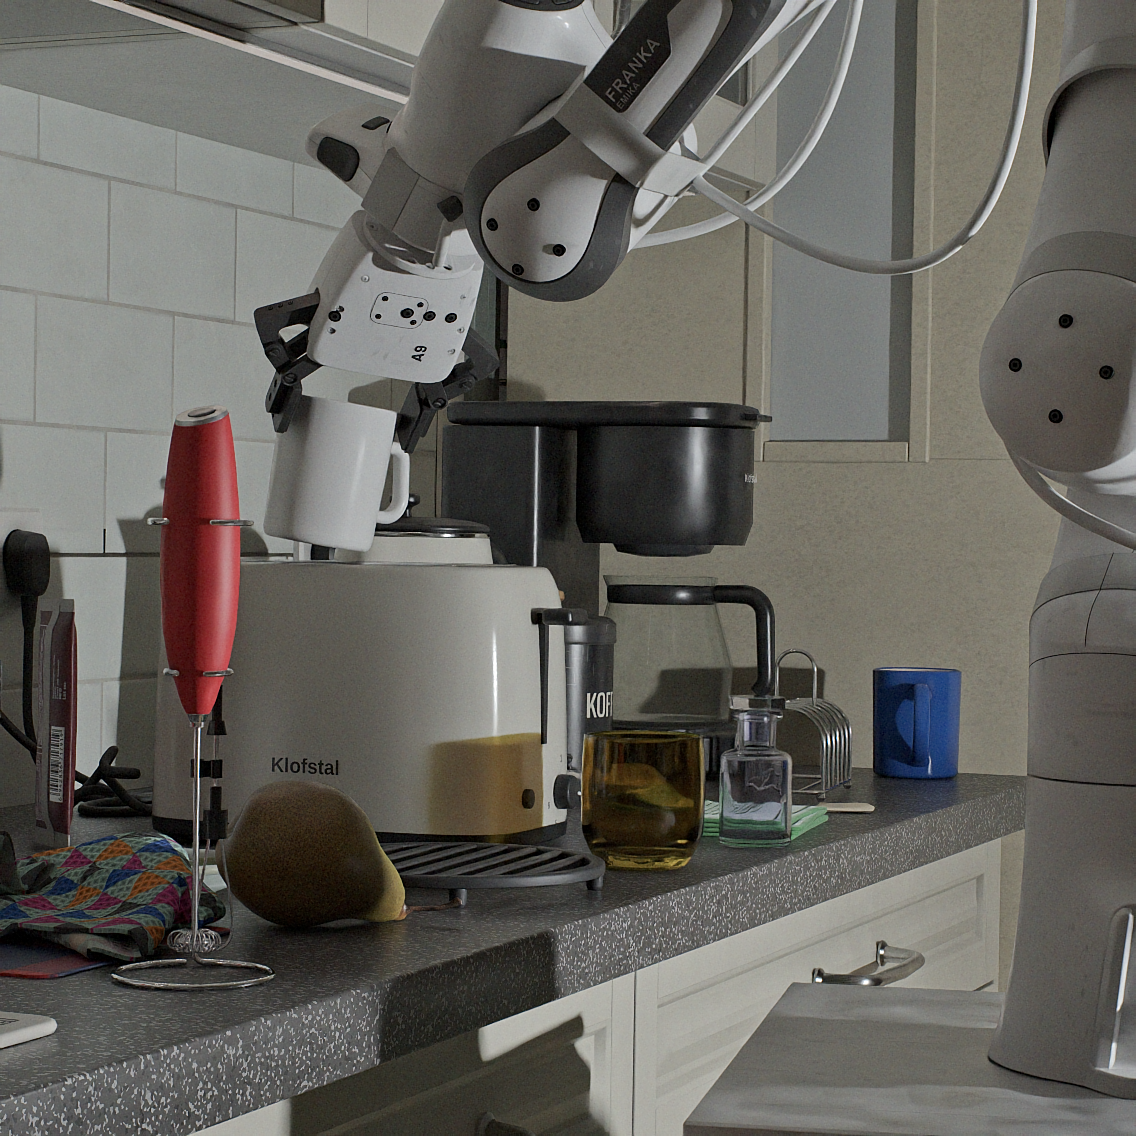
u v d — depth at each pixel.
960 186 2.650
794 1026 1.462
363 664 1.829
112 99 2.150
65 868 1.517
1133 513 1.387
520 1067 1.590
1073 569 1.367
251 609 1.860
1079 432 1.264
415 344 1.803
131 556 2.270
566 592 2.544
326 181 2.560
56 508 2.167
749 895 1.799
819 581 2.712
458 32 1.651
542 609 1.880
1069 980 1.327
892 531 2.680
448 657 1.813
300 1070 1.251
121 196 2.244
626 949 1.606
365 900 1.493
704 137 2.460
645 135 1.557
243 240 2.423
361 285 1.763
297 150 2.421
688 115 1.548
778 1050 1.393
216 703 1.354
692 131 1.692
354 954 1.405
